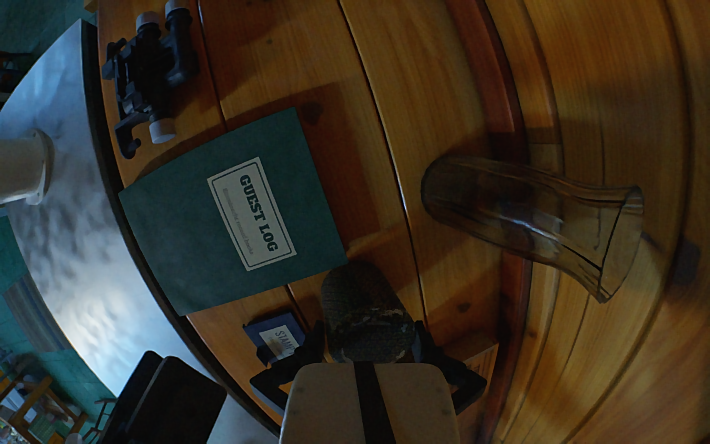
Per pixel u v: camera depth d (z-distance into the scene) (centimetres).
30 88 12.7
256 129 20.1
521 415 31.5
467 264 30.0
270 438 38.1
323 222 23.4
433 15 20.6
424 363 14.6
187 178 20.1
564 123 15.6
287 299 27.3
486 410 43.9
